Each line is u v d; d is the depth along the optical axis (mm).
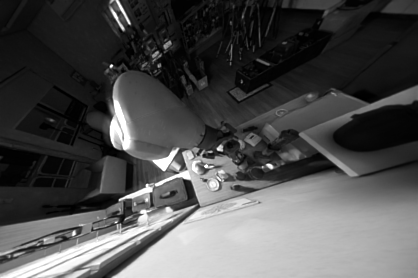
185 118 184
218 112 1970
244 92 1900
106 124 2277
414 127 177
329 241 93
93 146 2974
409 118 178
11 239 682
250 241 133
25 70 2320
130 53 2831
